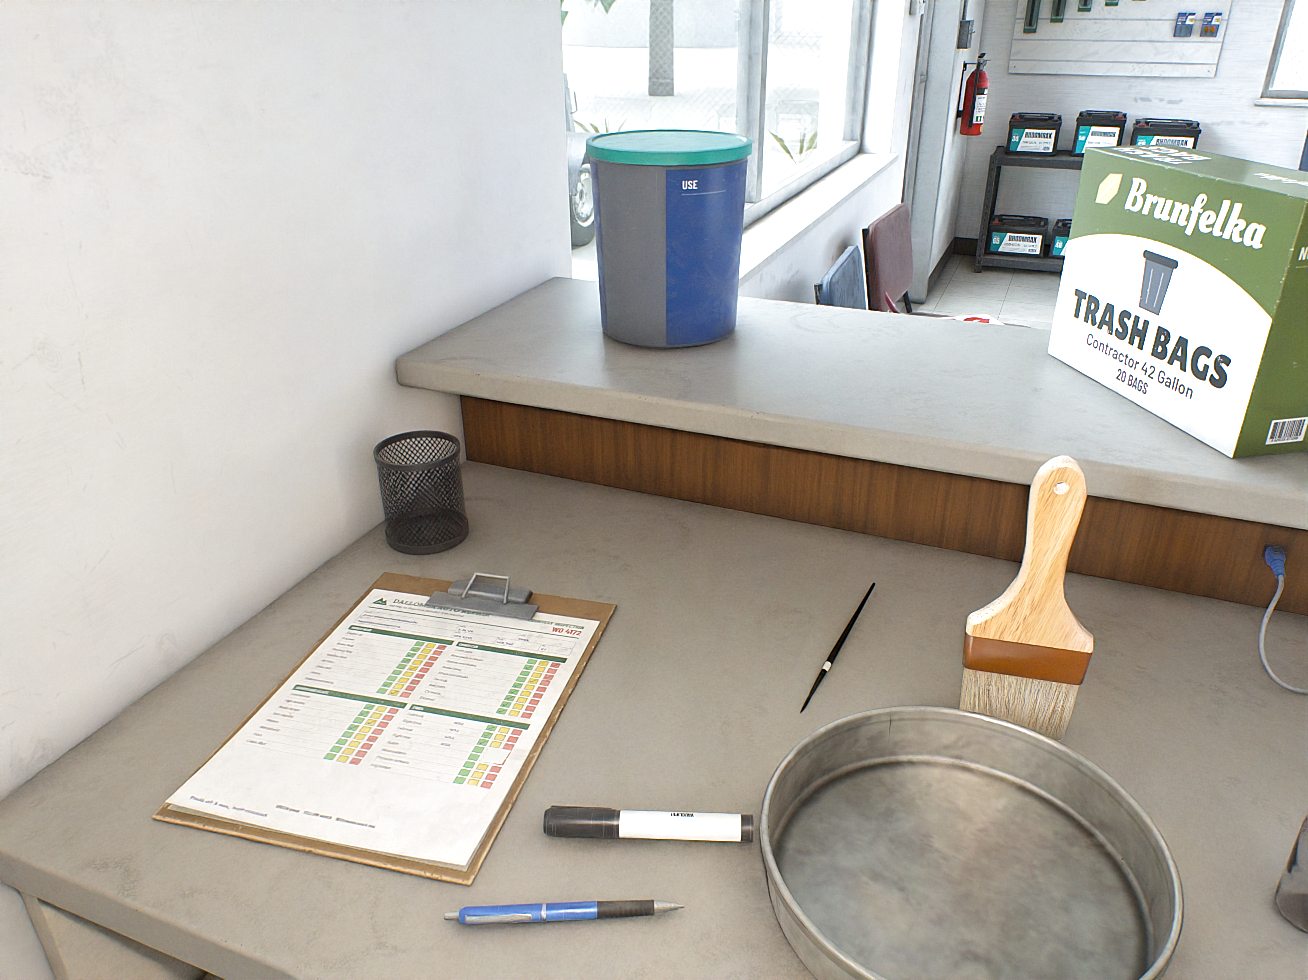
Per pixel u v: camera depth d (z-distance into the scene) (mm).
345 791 673
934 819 652
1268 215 719
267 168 804
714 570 934
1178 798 670
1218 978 548
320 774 687
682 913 588
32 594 674
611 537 991
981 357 992
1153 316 847
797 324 1091
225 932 577
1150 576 905
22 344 637
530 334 1062
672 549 969
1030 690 704
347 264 914
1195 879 609
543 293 1205
